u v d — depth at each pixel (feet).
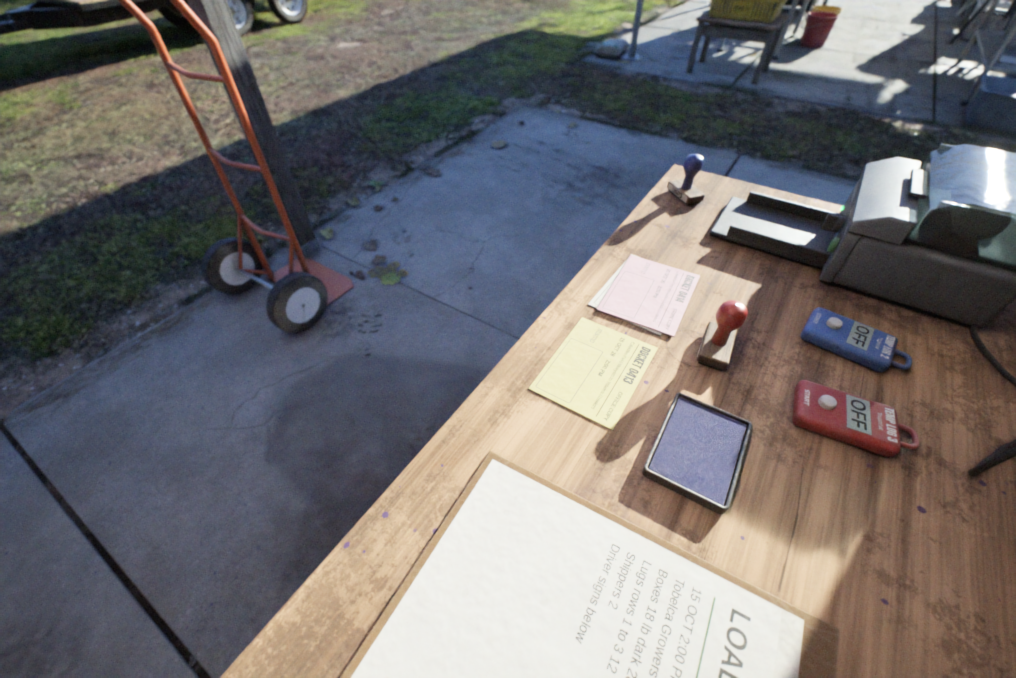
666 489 1.419
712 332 1.810
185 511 4.398
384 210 8.265
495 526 1.331
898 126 10.513
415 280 6.836
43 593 3.905
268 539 4.202
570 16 18.518
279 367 5.669
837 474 1.444
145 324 6.292
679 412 1.573
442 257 7.231
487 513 1.359
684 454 1.461
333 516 4.344
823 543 1.298
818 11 15.400
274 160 6.193
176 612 3.792
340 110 11.659
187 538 4.218
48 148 10.377
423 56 15.010
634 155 9.682
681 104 11.675
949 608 1.178
